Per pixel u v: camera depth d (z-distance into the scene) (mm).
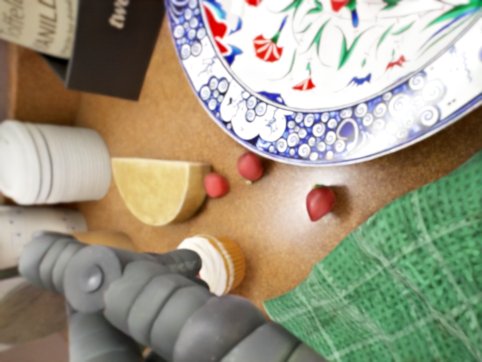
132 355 87
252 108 249
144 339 78
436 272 215
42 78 417
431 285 214
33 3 289
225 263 313
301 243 294
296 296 290
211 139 335
